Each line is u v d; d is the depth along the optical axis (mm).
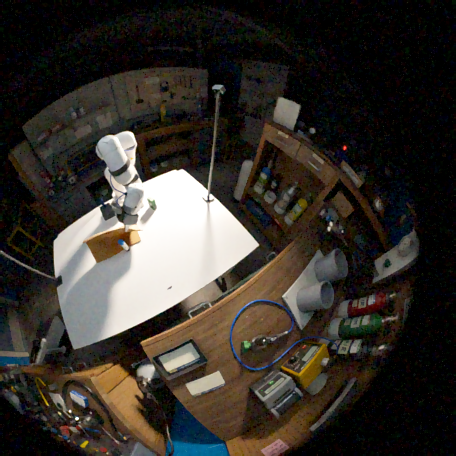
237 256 635
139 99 1154
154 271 619
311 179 863
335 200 583
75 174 1231
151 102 1301
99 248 628
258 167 1132
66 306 522
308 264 436
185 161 2063
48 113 590
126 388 371
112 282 596
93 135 1320
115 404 228
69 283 588
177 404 509
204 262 630
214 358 321
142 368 489
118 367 455
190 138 1872
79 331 464
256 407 179
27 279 1297
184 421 300
